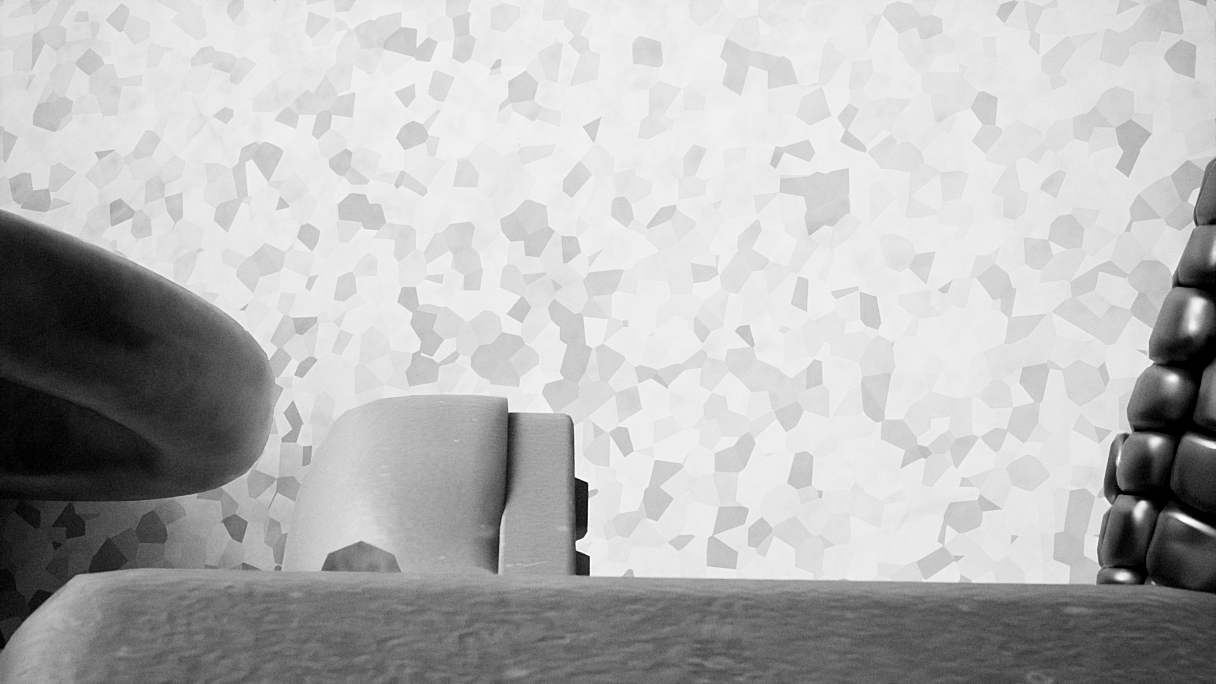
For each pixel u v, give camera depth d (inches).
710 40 12.47
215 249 13.15
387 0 13.10
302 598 3.27
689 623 3.24
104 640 3.18
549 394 12.39
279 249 13.03
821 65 12.26
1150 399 9.94
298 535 6.66
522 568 6.24
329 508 6.60
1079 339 11.59
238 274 13.08
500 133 12.75
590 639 3.20
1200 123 11.60
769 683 3.13
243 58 13.32
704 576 11.96
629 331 12.32
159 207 13.31
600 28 12.68
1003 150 11.88
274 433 12.84
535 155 12.66
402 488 6.53
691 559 11.99
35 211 13.55
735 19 12.45
